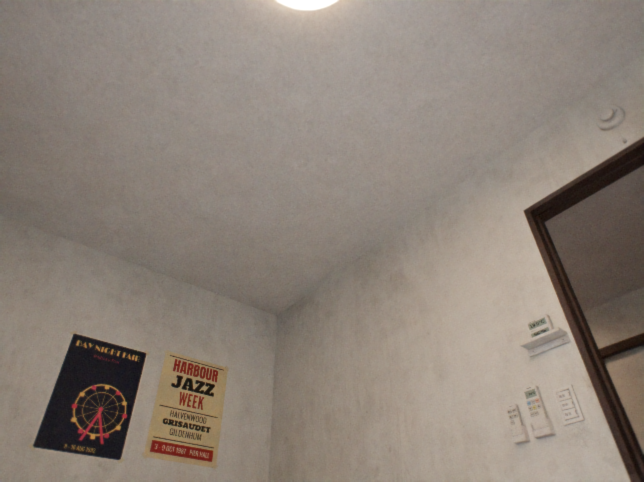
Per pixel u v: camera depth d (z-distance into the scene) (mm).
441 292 2222
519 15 1737
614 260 2954
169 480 2406
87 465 2213
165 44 1808
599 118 1870
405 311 2369
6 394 2155
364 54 1850
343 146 2211
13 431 2101
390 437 2127
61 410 2260
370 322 2557
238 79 1929
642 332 3095
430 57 1863
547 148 2051
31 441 2124
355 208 2548
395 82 1948
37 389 2243
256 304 3319
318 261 2925
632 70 1865
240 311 3254
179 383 2705
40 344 2351
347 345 2640
